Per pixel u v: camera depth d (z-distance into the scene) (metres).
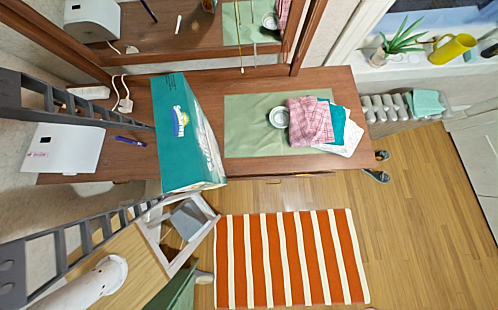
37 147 0.461
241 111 0.561
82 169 0.492
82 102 0.144
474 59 0.621
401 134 1.345
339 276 1.092
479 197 1.164
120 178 0.519
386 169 1.274
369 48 0.689
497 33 0.641
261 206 1.248
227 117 0.557
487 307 1.013
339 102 0.551
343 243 1.144
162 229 1.240
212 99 0.581
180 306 0.801
